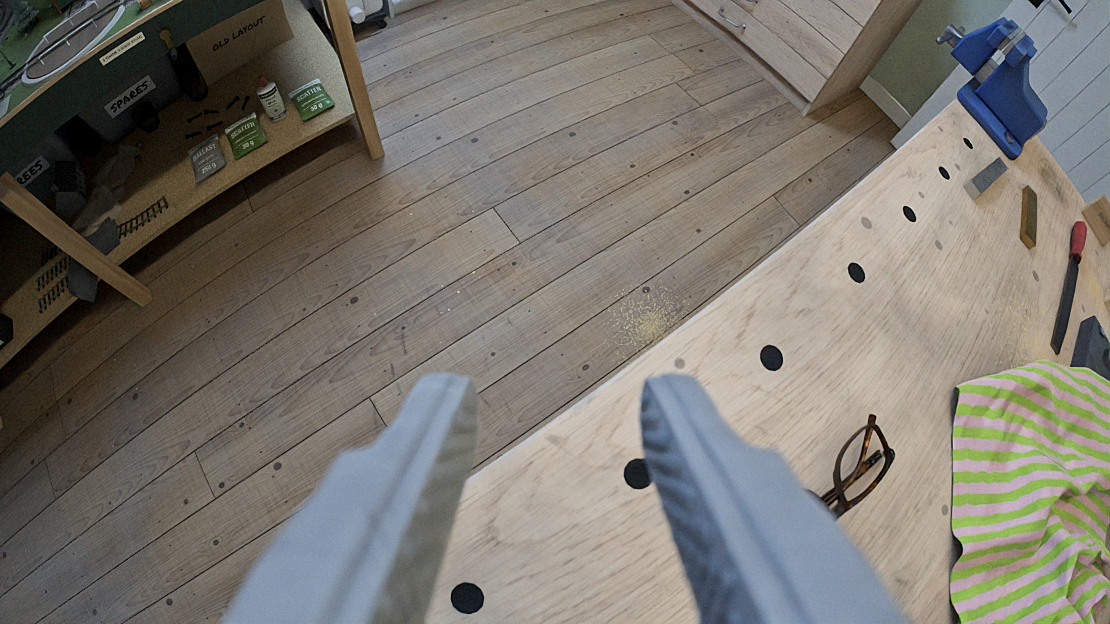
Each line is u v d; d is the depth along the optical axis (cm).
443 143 143.8
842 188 161.0
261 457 101.8
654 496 26.1
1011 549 24.9
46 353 97.3
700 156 155.2
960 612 23.3
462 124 147.6
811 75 156.9
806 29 146.1
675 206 145.7
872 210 37.2
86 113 92.0
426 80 154.0
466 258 129.6
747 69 180.1
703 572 5.3
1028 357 34.3
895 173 39.9
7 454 81.8
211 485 96.4
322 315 118.0
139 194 104.6
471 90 154.2
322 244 125.6
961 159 43.8
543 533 24.6
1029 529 24.4
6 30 51.9
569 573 23.9
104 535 83.4
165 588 82.9
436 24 167.3
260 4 114.2
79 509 83.8
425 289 124.7
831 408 29.5
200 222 122.8
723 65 178.4
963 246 38.0
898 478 28.1
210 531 91.9
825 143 169.5
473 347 120.5
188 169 109.8
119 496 88.8
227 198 127.2
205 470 97.5
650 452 8.6
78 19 52.8
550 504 25.2
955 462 28.8
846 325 32.2
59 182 90.4
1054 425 30.5
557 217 138.2
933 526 26.9
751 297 31.9
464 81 155.6
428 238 130.5
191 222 122.4
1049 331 36.3
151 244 117.8
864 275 34.2
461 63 159.2
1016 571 25.3
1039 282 38.8
